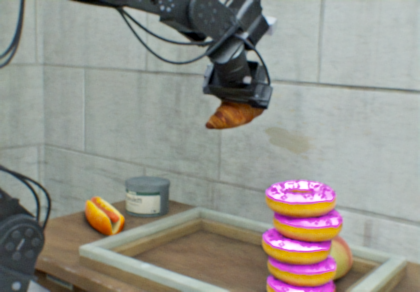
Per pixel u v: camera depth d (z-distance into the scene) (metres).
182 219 1.170
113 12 1.531
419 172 1.067
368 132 1.121
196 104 1.387
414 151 1.069
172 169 1.461
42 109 1.776
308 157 1.211
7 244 0.737
